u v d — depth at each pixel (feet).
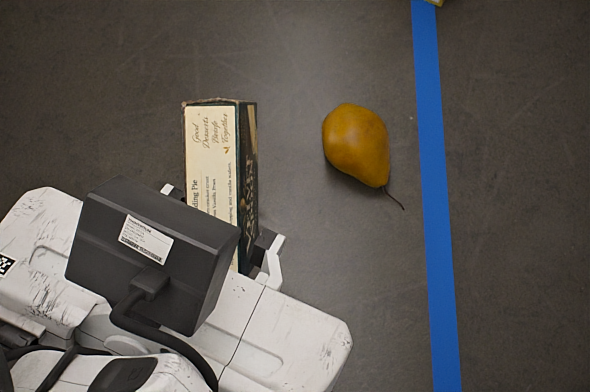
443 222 2.592
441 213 2.602
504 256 2.548
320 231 2.598
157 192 1.248
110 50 2.845
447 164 2.657
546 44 2.787
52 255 1.420
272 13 2.869
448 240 2.571
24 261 1.390
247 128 1.636
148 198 1.219
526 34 2.803
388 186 2.639
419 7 2.853
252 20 2.863
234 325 1.385
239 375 1.284
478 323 2.482
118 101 2.778
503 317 2.485
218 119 1.553
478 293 2.513
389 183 2.643
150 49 2.840
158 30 2.864
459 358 2.450
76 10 2.904
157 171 2.688
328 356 1.365
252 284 1.452
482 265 2.541
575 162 2.642
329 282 2.542
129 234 1.171
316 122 2.724
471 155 2.664
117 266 1.194
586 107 2.704
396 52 2.799
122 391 1.074
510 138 2.678
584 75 2.743
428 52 2.794
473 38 2.805
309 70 2.789
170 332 1.316
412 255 2.561
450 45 2.800
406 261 2.555
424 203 2.615
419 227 2.590
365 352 2.467
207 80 2.792
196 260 1.156
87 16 2.894
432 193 2.625
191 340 1.358
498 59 2.775
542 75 2.749
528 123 2.693
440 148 2.675
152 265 1.178
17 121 2.768
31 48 2.860
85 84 2.805
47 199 1.491
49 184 2.687
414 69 2.775
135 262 1.184
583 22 2.809
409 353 2.461
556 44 2.785
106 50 2.846
